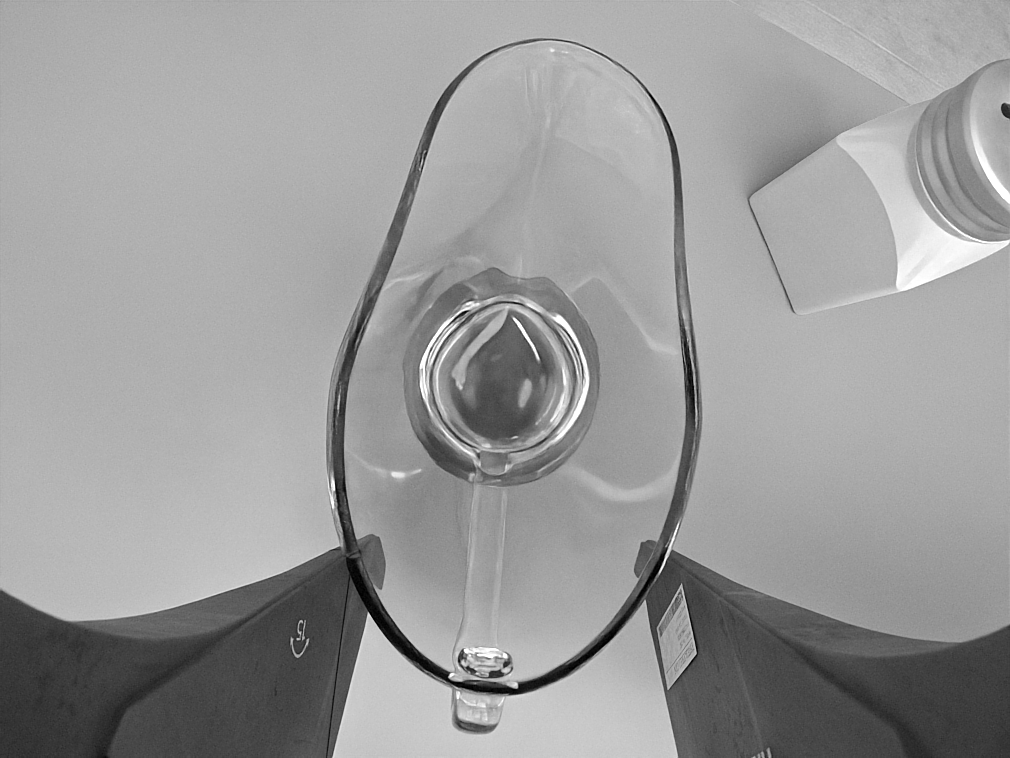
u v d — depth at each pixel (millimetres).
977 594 212
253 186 204
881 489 212
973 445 214
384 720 199
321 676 102
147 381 200
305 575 99
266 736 79
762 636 75
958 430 214
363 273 205
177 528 198
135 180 202
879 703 51
